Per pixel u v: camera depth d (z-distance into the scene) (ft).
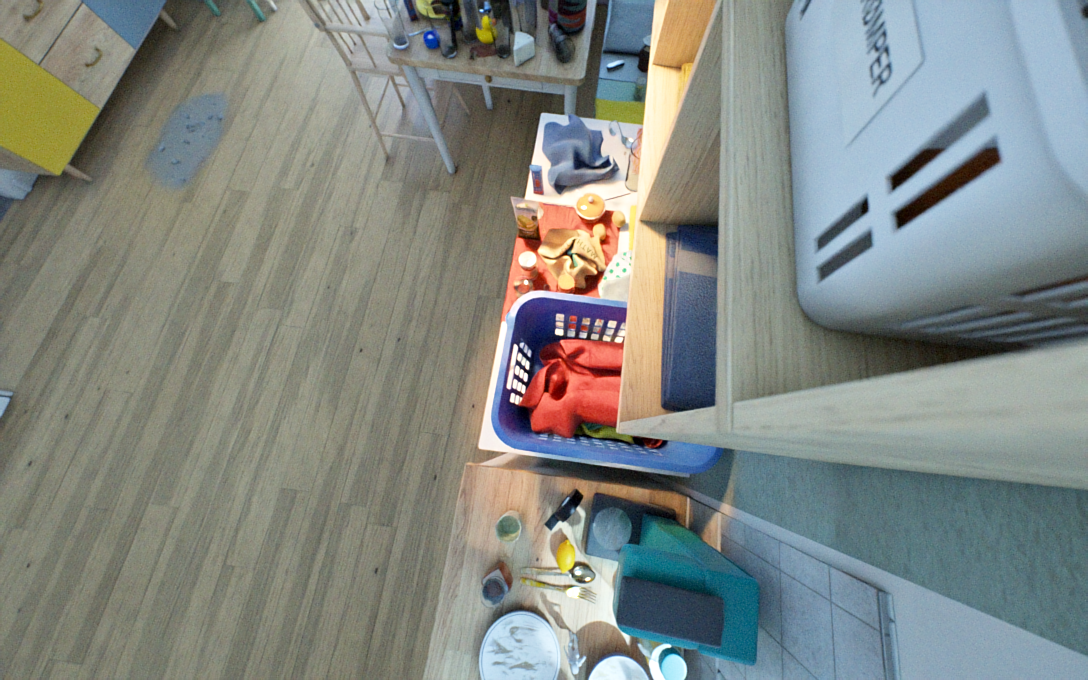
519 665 2.583
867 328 0.530
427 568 5.359
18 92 5.890
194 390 5.993
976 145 0.314
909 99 0.393
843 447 0.490
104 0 6.741
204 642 5.063
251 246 6.715
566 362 3.007
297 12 8.335
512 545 2.820
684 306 1.557
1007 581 0.892
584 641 2.659
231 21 8.218
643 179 1.823
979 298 0.384
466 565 2.777
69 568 5.274
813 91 0.595
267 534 5.440
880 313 0.465
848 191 0.478
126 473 5.630
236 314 6.357
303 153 7.291
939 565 1.049
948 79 0.349
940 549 1.052
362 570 5.336
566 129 3.576
